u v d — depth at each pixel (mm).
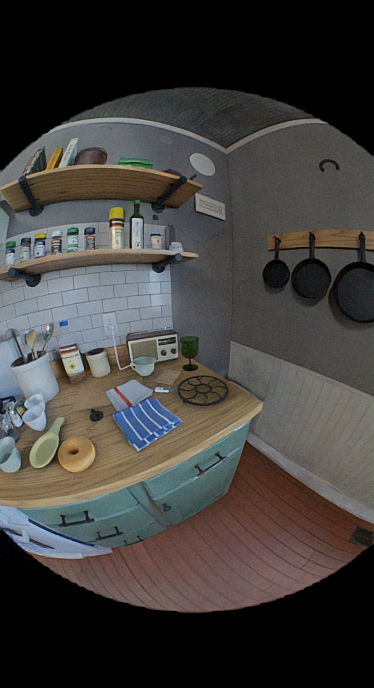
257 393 1105
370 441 427
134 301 746
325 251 516
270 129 276
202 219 789
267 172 535
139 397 488
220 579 236
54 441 280
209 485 537
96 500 224
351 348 529
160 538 515
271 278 782
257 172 582
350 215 333
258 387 1087
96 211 485
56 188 262
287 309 786
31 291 445
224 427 384
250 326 1041
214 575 270
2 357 377
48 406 409
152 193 511
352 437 526
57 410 401
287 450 923
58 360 582
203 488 516
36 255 323
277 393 953
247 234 848
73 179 262
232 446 475
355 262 381
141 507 328
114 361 751
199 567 332
